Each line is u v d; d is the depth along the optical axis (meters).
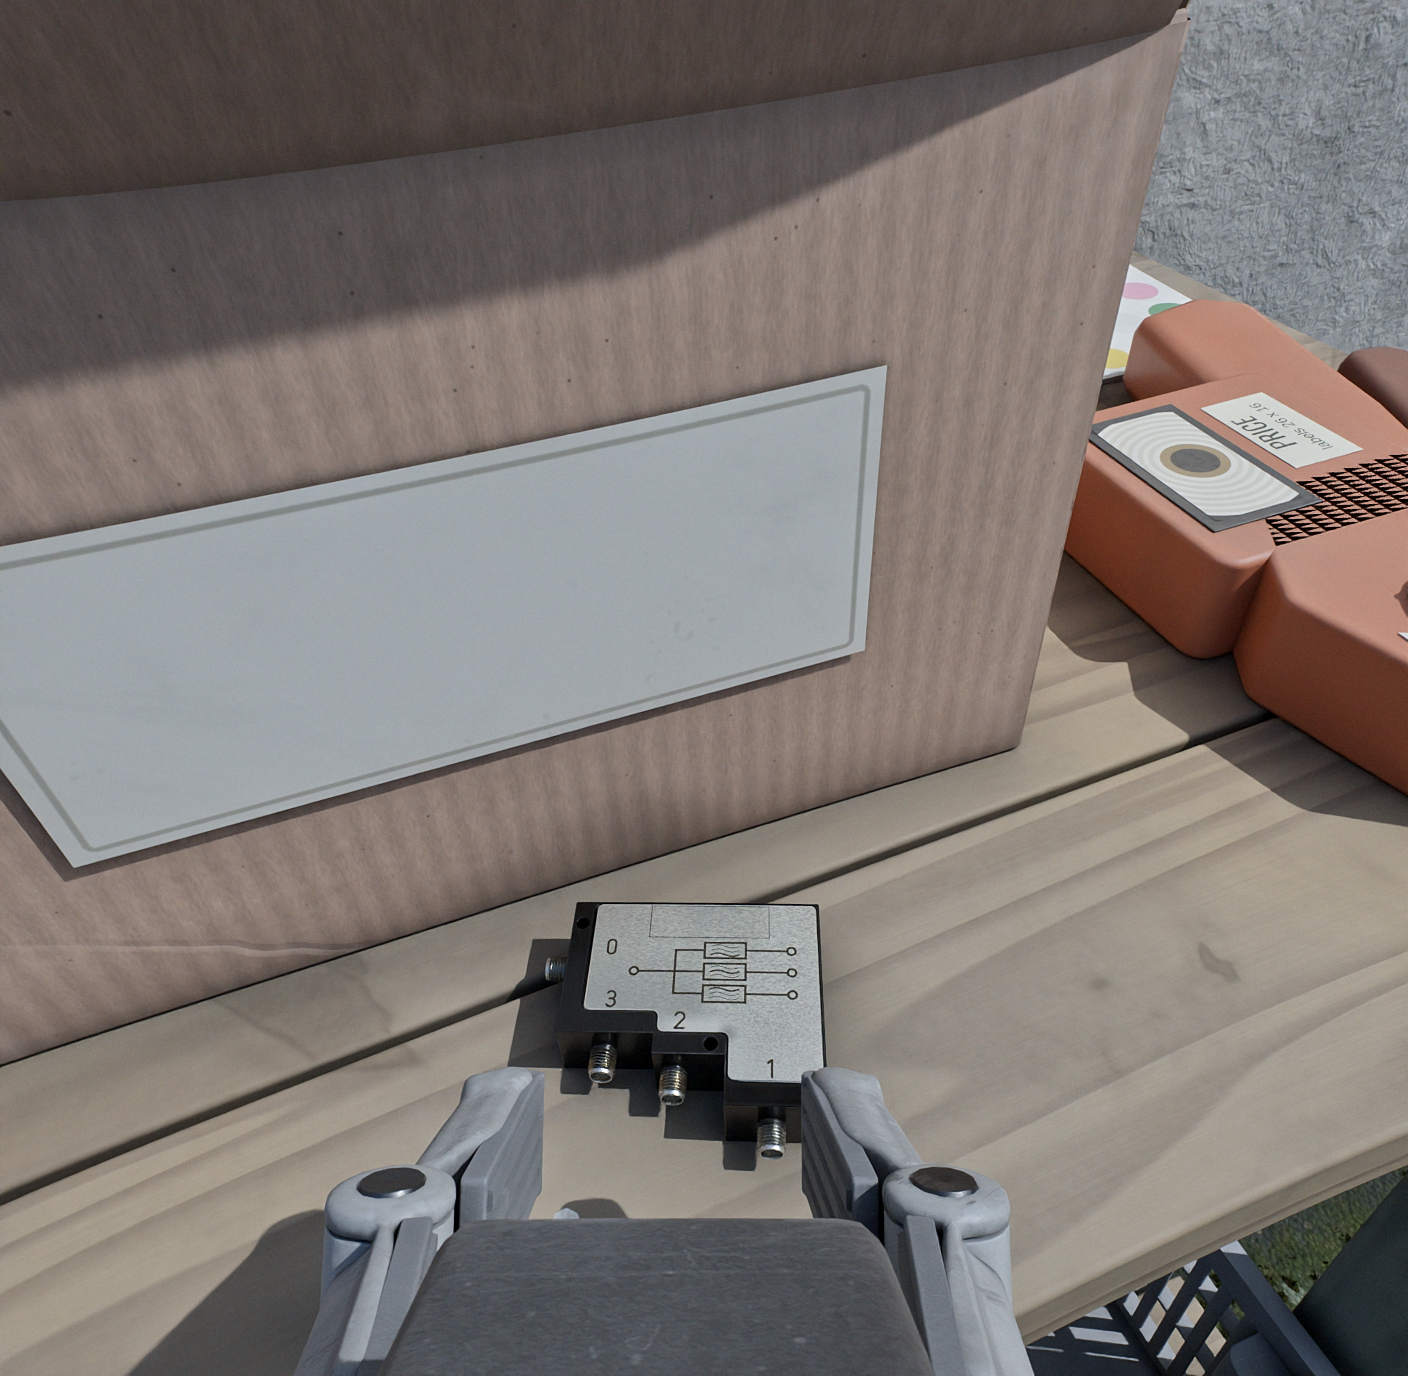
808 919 0.262
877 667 0.278
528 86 0.165
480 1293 0.067
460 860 0.272
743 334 0.205
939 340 0.221
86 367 0.172
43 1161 0.247
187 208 0.163
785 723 0.280
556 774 0.264
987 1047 0.254
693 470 0.219
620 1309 0.065
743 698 0.269
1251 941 0.272
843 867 0.297
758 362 0.210
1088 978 0.266
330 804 0.245
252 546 0.198
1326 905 0.279
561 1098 0.249
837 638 0.264
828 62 0.178
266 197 0.166
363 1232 0.130
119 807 0.225
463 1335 0.062
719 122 0.181
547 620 0.231
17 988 0.249
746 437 0.218
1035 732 0.329
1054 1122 0.240
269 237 0.169
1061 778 0.315
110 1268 0.229
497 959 0.278
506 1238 0.074
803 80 0.180
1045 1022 0.258
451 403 0.195
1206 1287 0.715
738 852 0.300
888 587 0.261
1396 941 0.271
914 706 0.293
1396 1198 0.558
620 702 0.253
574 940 0.261
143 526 0.189
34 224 0.159
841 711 0.285
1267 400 0.391
